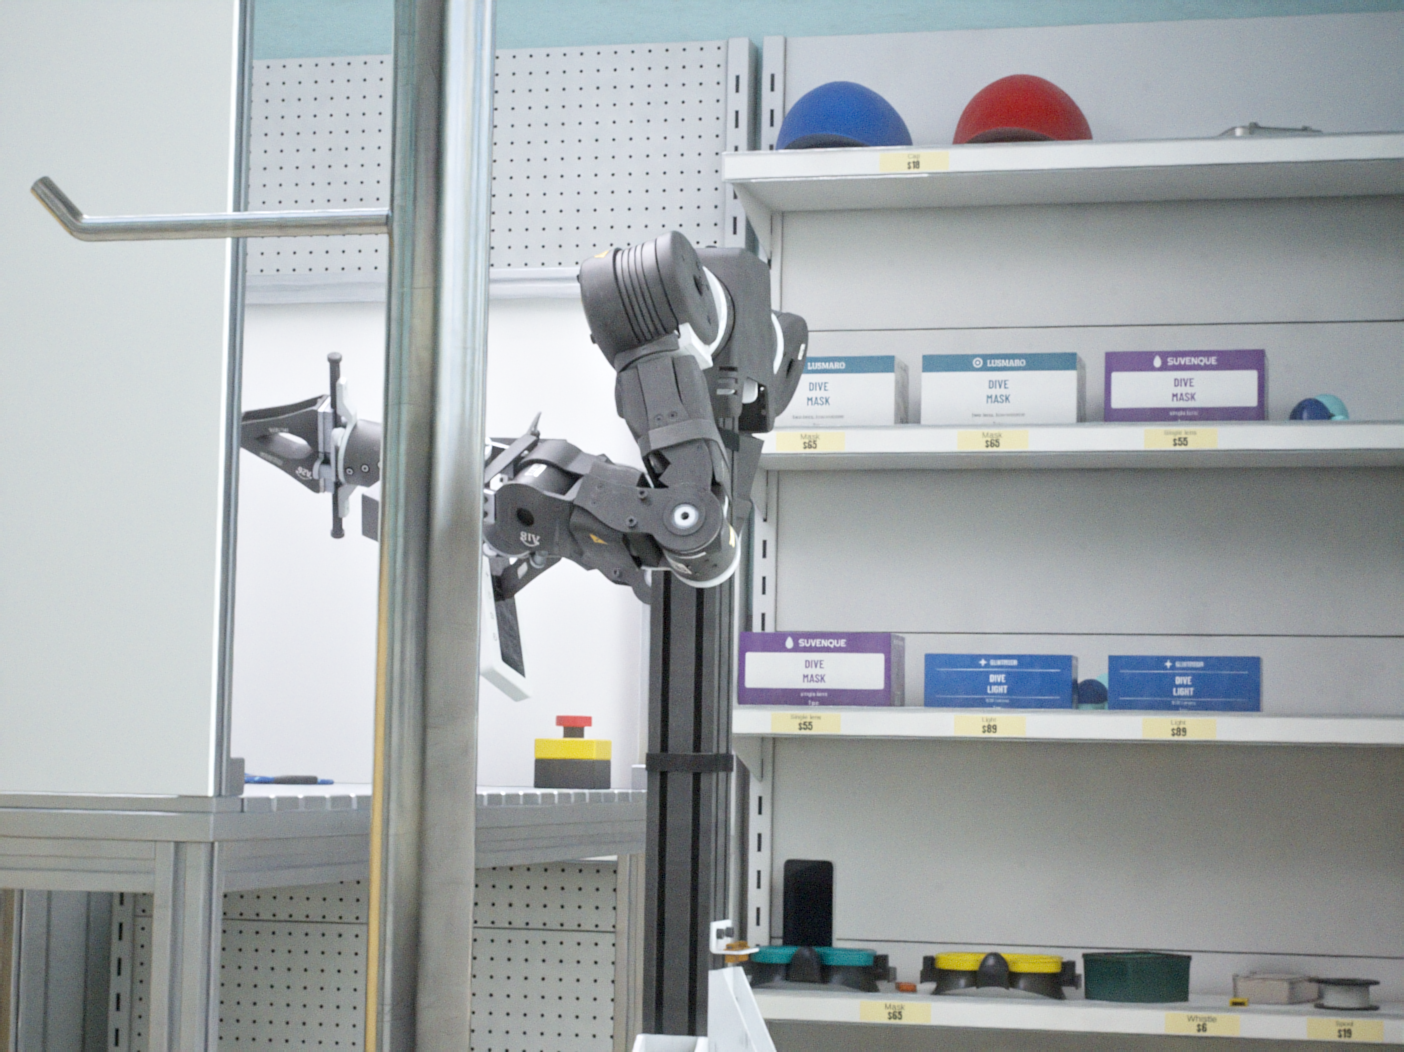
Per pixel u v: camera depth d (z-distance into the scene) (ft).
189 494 6.550
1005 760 12.705
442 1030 2.816
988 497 12.822
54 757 6.575
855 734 12.028
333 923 13.386
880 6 13.309
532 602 10.685
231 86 6.610
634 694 10.563
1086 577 12.688
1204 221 12.697
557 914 13.131
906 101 13.063
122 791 6.528
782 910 12.675
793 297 13.112
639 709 10.452
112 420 6.611
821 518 12.994
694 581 7.744
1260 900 12.394
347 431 7.894
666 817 8.302
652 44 13.374
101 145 6.676
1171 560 12.606
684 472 7.643
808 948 12.066
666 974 8.232
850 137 12.225
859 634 12.216
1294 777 12.404
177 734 6.508
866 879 12.808
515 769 10.647
